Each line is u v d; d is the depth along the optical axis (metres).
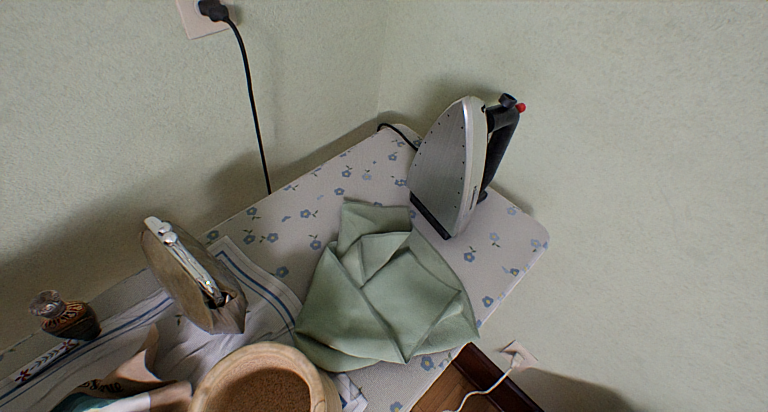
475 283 0.518
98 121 0.454
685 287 0.551
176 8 0.439
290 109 0.675
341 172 0.625
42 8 0.356
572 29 0.485
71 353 0.415
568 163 0.588
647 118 0.474
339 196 0.592
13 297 0.516
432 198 0.524
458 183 0.459
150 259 0.416
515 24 0.537
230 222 0.543
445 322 0.475
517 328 0.920
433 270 0.523
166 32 0.448
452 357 0.456
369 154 0.658
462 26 0.602
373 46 0.732
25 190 0.443
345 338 0.422
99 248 0.567
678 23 0.405
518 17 0.529
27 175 0.435
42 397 0.386
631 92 0.472
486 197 0.610
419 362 0.444
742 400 0.577
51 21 0.367
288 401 0.393
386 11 0.698
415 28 0.674
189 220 0.665
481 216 0.594
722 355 0.563
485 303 0.500
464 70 0.643
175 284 0.394
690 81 0.423
